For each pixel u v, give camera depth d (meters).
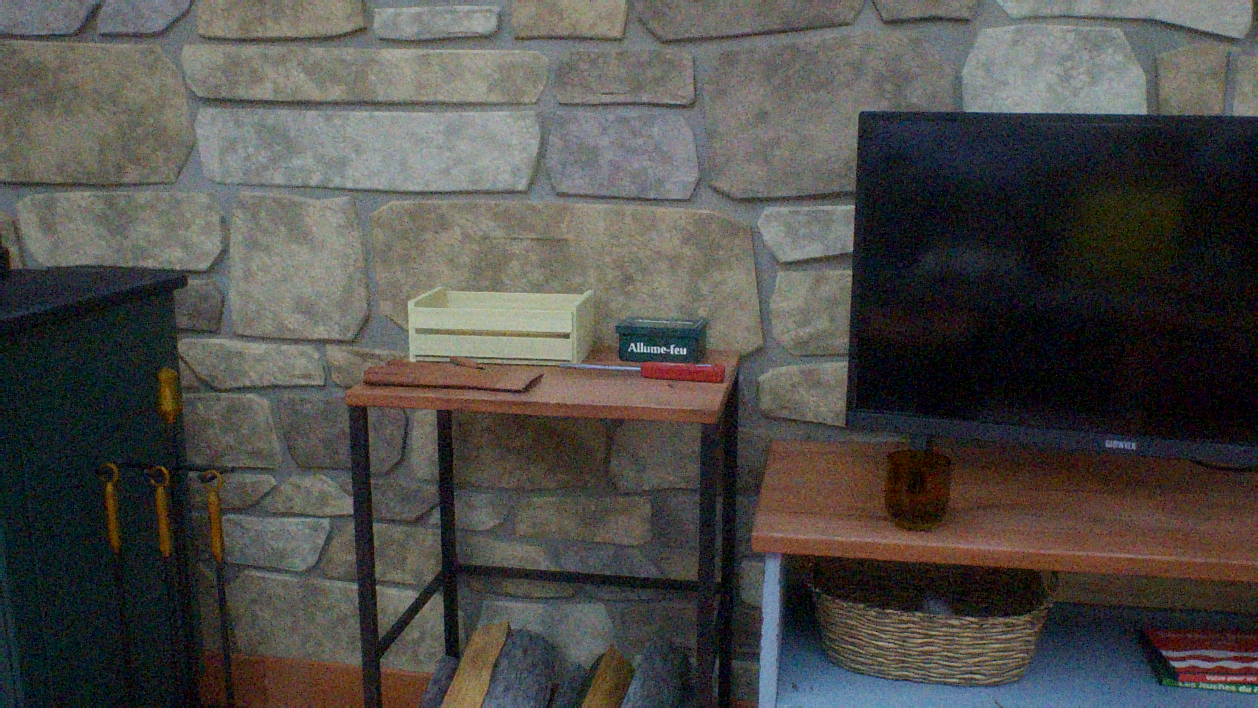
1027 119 1.439
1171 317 1.425
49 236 1.958
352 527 1.973
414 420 1.912
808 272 1.753
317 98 1.819
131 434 1.605
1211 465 1.604
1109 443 1.480
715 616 1.889
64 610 1.469
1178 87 1.602
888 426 1.576
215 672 2.061
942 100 1.656
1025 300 1.482
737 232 1.752
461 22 1.756
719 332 1.788
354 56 1.796
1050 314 1.475
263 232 1.881
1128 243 1.426
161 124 1.884
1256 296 1.386
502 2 1.752
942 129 1.476
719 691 1.861
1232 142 1.363
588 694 1.690
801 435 1.801
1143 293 1.431
